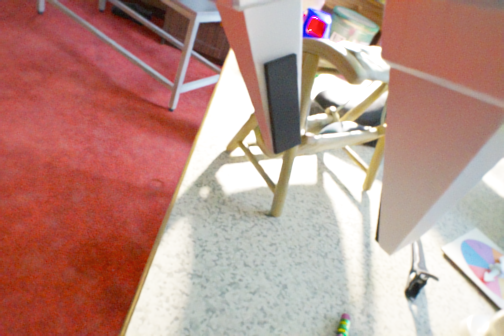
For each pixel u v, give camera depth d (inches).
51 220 41.98
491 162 2.28
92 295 37.21
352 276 12.38
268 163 15.72
